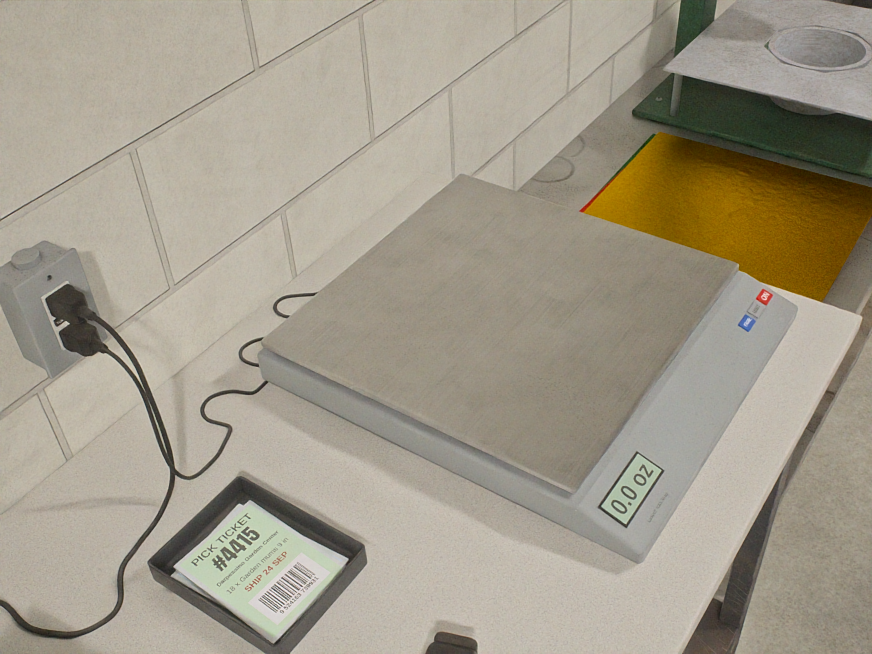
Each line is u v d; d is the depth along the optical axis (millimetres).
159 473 1130
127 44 1018
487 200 1398
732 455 1112
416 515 1068
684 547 1021
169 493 1080
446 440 1076
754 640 1918
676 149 1957
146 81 1056
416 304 1229
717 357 1170
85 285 1019
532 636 951
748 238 1723
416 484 1101
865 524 2114
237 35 1144
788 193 1823
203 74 1121
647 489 1029
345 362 1153
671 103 2055
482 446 1048
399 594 993
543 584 994
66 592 1013
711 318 1209
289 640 935
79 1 953
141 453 1155
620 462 1045
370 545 1040
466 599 985
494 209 1380
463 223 1357
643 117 2094
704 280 1239
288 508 1056
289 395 1218
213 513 1066
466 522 1058
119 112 1040
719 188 1845
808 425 2072
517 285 1248
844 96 1876
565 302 1219
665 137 1994
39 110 958
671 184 1863
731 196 1823
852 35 2071
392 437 1127
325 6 1255
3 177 951
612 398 1089
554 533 1042
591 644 941
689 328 1172
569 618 964
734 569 1631
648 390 1101
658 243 1303
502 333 1180
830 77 1935
